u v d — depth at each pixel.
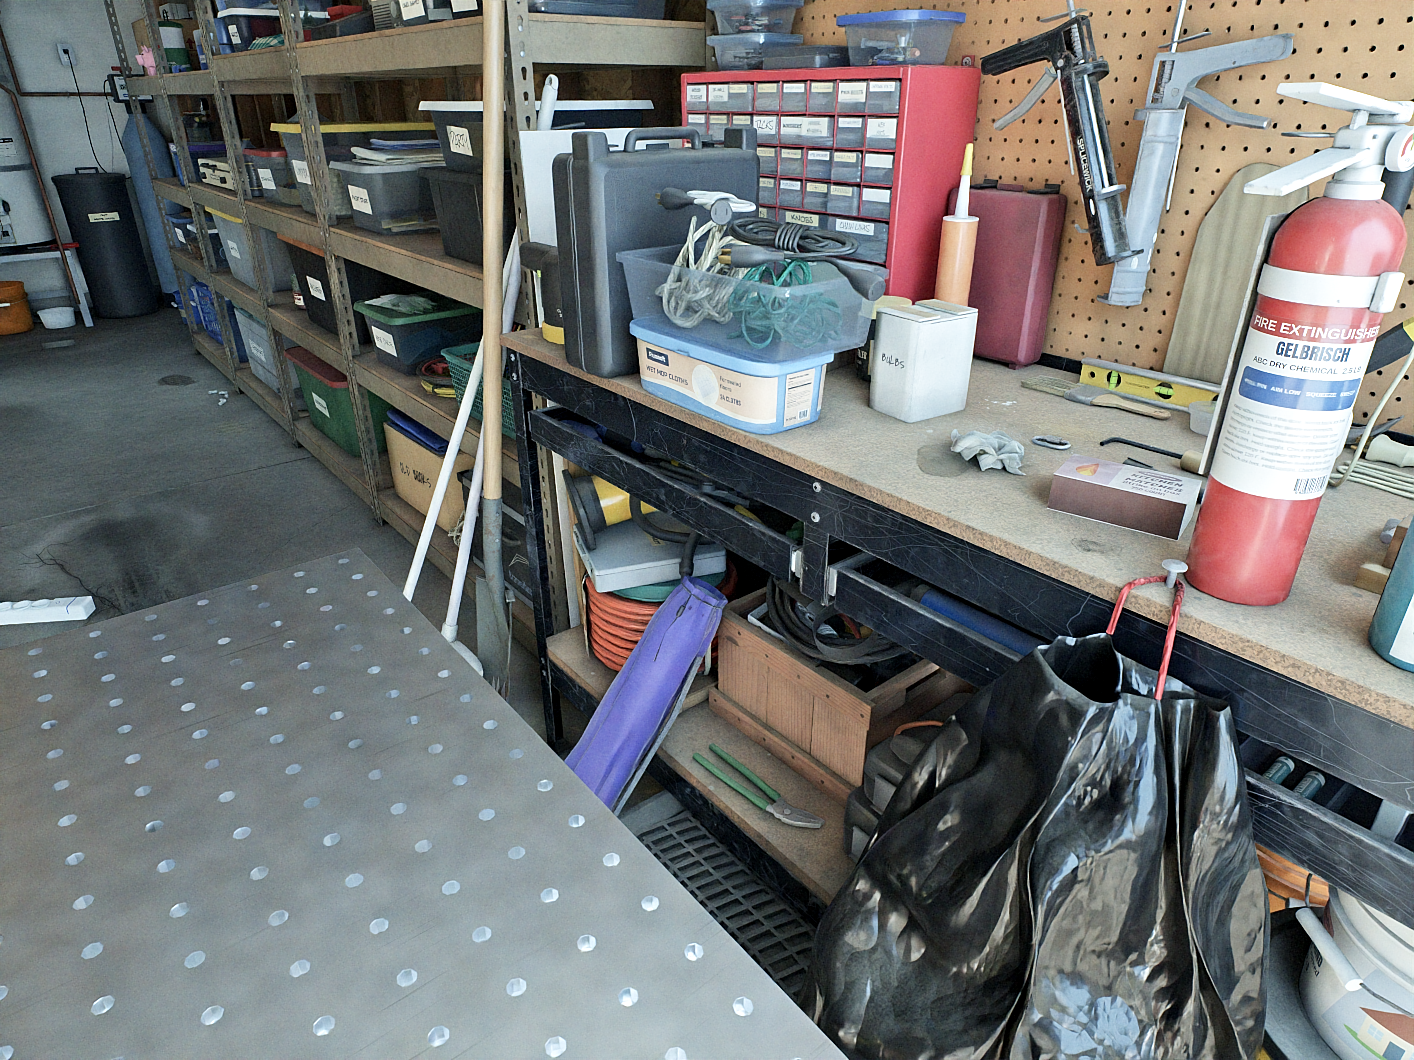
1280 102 1.062
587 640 1.716
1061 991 0.769
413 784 0.729
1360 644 0.653
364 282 2.725
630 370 1.282
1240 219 1.062
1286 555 0.681
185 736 0.785
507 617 1.836
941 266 1.268
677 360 1.130
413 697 0.835
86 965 0.578
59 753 0.772
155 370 4.589
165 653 0.903
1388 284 0.581
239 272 3.724
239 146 3.104
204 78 3.100
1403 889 0.635
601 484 1.634
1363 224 0.579
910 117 1.216
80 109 5.592
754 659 1.462
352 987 0.563
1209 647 0.698
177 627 0.947
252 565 2.669
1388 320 0.987
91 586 2.558
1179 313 1.137
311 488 3.193
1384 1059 0.745
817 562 1.046
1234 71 1.036
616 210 1.174
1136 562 0.769
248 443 3.612
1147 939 0.757
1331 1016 0.784
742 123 1.457
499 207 1.548
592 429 1.515
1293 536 0.674
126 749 0.770
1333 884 0.673
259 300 3.423
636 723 1.441
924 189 1.284
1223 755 0.686
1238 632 0.669
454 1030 0.537
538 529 1.703
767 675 1.447
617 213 1.176
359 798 0.715
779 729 1.464
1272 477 0.656
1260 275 0.651
